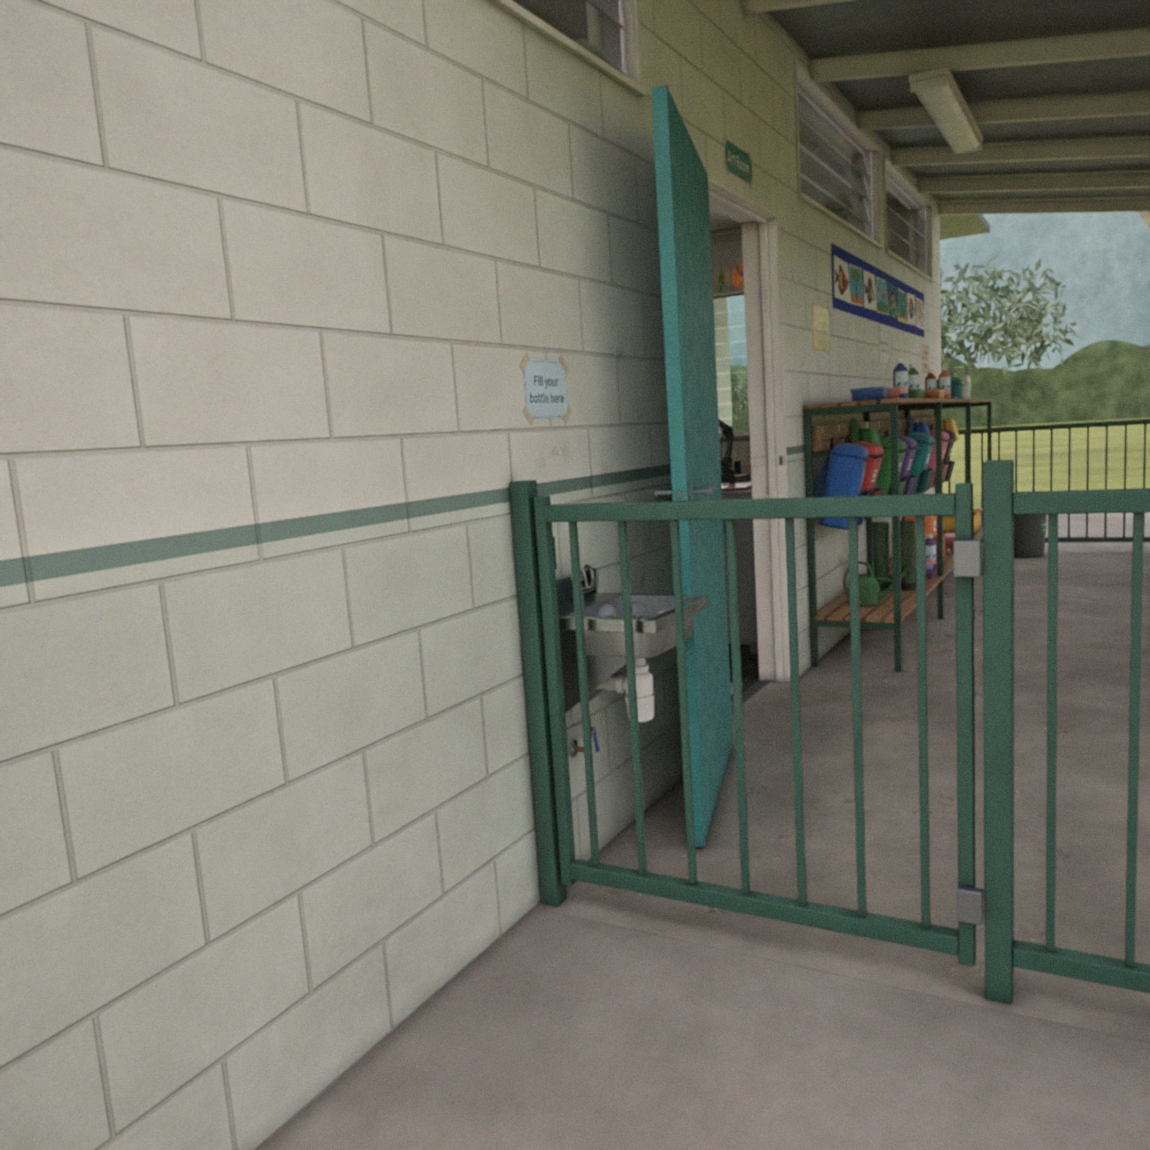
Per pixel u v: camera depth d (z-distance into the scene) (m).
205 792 1.533
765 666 4.398
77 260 1.332
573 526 2.230
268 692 1.645
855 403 4.305
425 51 1.992
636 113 2.864
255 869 1.625
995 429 7.708
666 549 3.100
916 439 6.002
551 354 2.453
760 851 2.648
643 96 2.880
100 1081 1.380
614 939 2.240
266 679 1.640
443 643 2.073
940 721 3.657
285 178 1.662
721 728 3.193
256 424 1.614
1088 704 3.742
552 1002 2.006
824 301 4.729
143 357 1.425
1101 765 3.107
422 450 2.001
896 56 4.255
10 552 1.257
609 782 2.770
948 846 2.602
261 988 1.640
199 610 1.518
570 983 2.072
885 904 2.316
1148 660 4.312
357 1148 1.624
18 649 1.268
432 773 2.046
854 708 1.970
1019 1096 1.642
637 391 2.896
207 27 1.516
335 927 1.795
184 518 1.491
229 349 1.562
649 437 2.975
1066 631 4.964
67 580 1.326
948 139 4.887
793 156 4.247
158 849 1.459
